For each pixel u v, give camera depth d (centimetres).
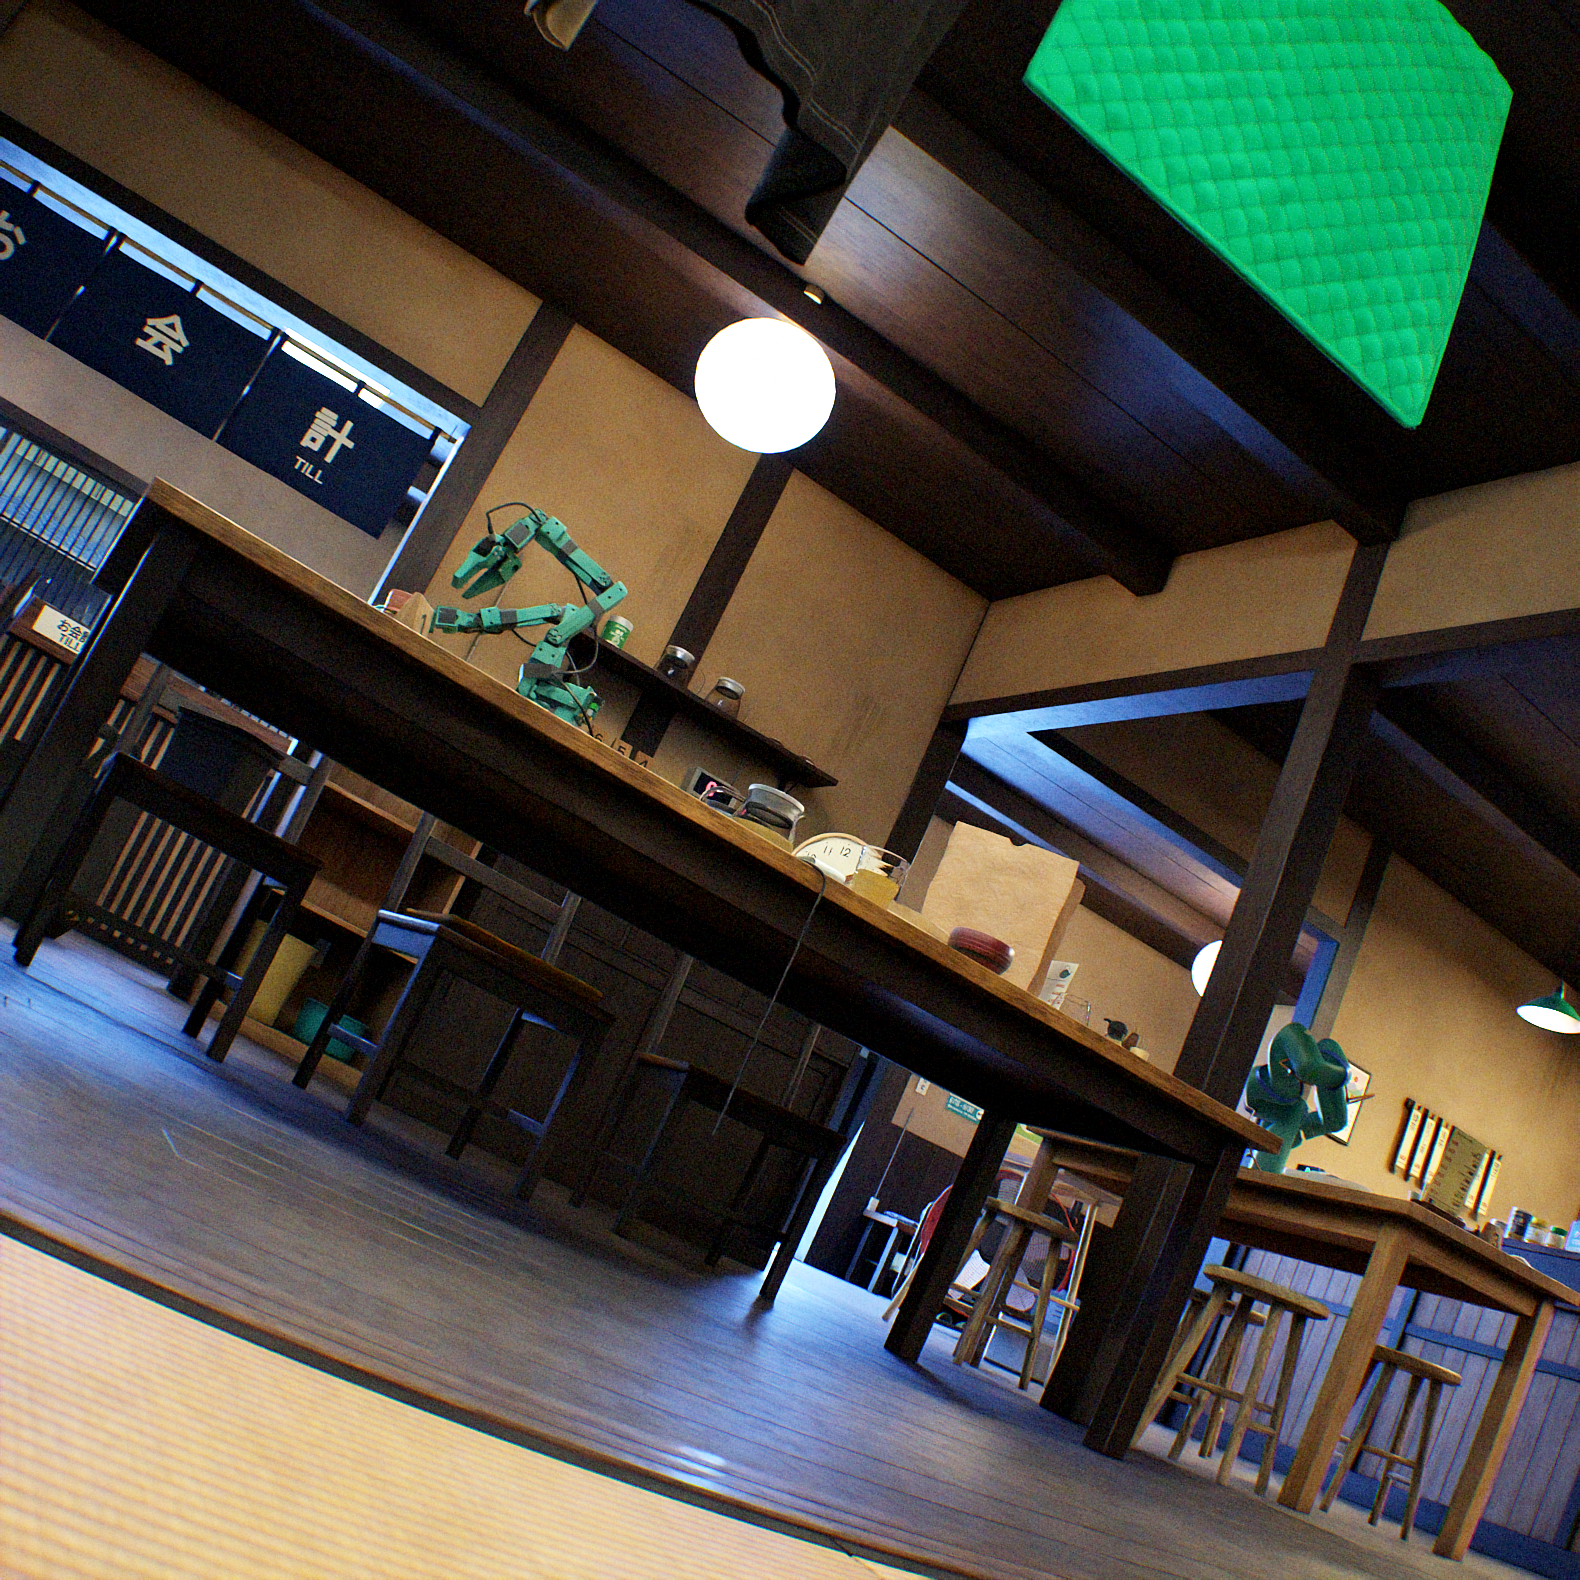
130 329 448.2
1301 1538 234.7
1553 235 287.6
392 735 264.2
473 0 367.9
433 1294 115.6
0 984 186.5
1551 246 286.9
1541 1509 438.8
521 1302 135.8
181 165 451.4
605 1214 383.9
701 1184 462.6
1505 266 286.8
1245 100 99.9
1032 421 447.3
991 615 568.0
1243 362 373.5
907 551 558.9
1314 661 399.9
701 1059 465.4
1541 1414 457.8
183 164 451.7
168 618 256.5
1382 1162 650.5
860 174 374.4
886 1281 877.0
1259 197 99.9
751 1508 85.1
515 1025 321.6
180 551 195.5
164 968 565.2
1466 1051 678.9
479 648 486.7
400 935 293.4
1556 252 287.5
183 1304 71.4
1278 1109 435.7
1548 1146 704.8
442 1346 95.1
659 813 228.8
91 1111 120.3
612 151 405.8
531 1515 63.6
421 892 470.6
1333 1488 355.9
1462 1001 679.0
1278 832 379.4
